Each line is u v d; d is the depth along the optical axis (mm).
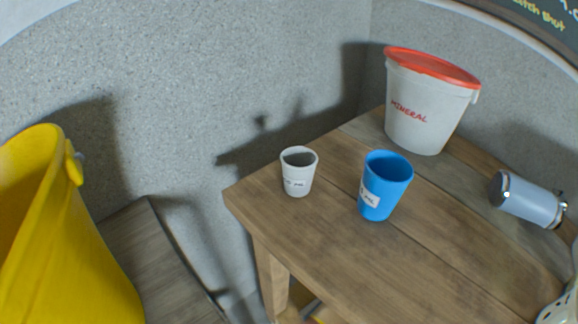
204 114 434
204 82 398
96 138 297
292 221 345
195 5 303
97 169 320
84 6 177
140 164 383
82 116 263
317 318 704
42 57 165
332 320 697
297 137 673
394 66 418
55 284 83
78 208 146
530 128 363
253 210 360
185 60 349
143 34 274
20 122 173
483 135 505
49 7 131
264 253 462
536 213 260
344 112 784
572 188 256
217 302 858
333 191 393
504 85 392
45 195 87
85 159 295
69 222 120
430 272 266
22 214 172
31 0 96
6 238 135
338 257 298
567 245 209
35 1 104
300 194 377
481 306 203
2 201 137
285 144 652
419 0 468
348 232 329
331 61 605
